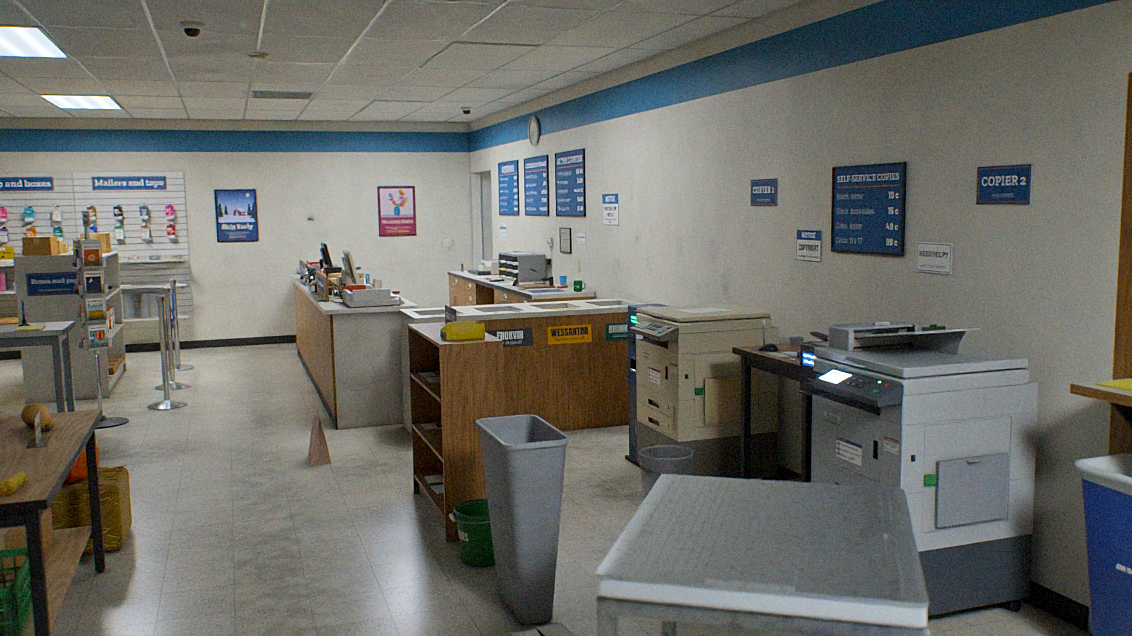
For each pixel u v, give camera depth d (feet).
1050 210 12.537
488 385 15.992
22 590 11.288
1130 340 11.525
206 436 23.815
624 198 25.885
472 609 13.348
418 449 18.695
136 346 38.284
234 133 38.608
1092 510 10.914
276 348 38.644
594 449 21.927
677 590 7.503
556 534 12.717
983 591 12.653
